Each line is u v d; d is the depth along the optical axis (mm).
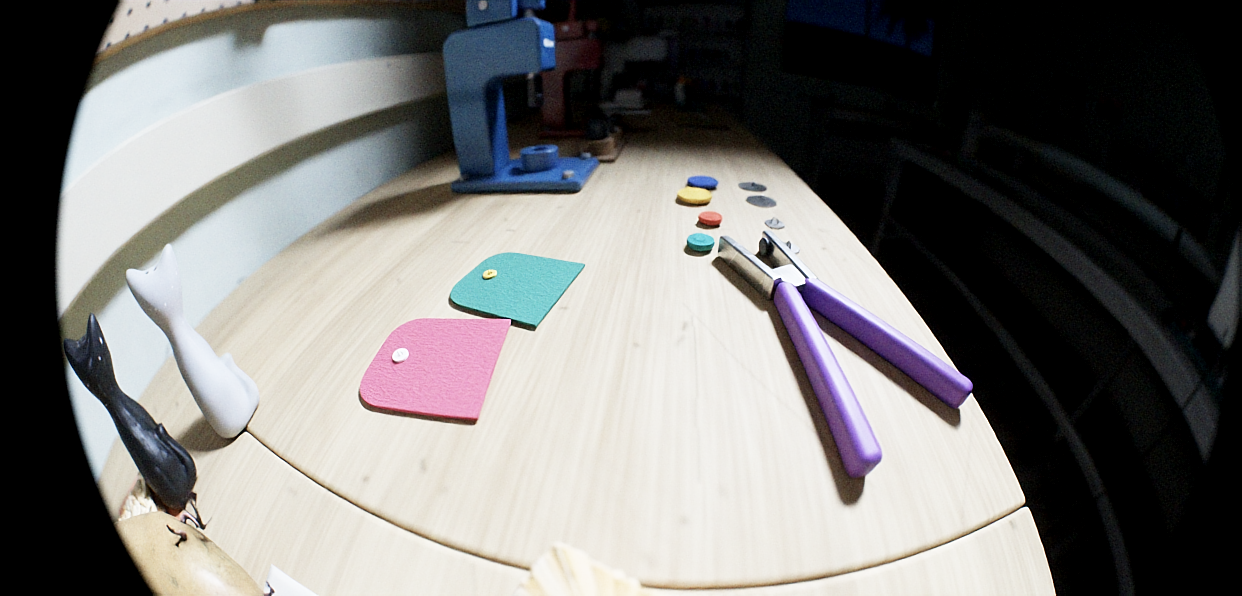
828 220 333
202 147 130
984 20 1983
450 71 332
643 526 104
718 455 129
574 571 76
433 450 122
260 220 242
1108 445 510
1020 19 1792
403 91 436
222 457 75
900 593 67
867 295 222
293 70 243
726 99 2920
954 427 124
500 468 120
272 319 176
